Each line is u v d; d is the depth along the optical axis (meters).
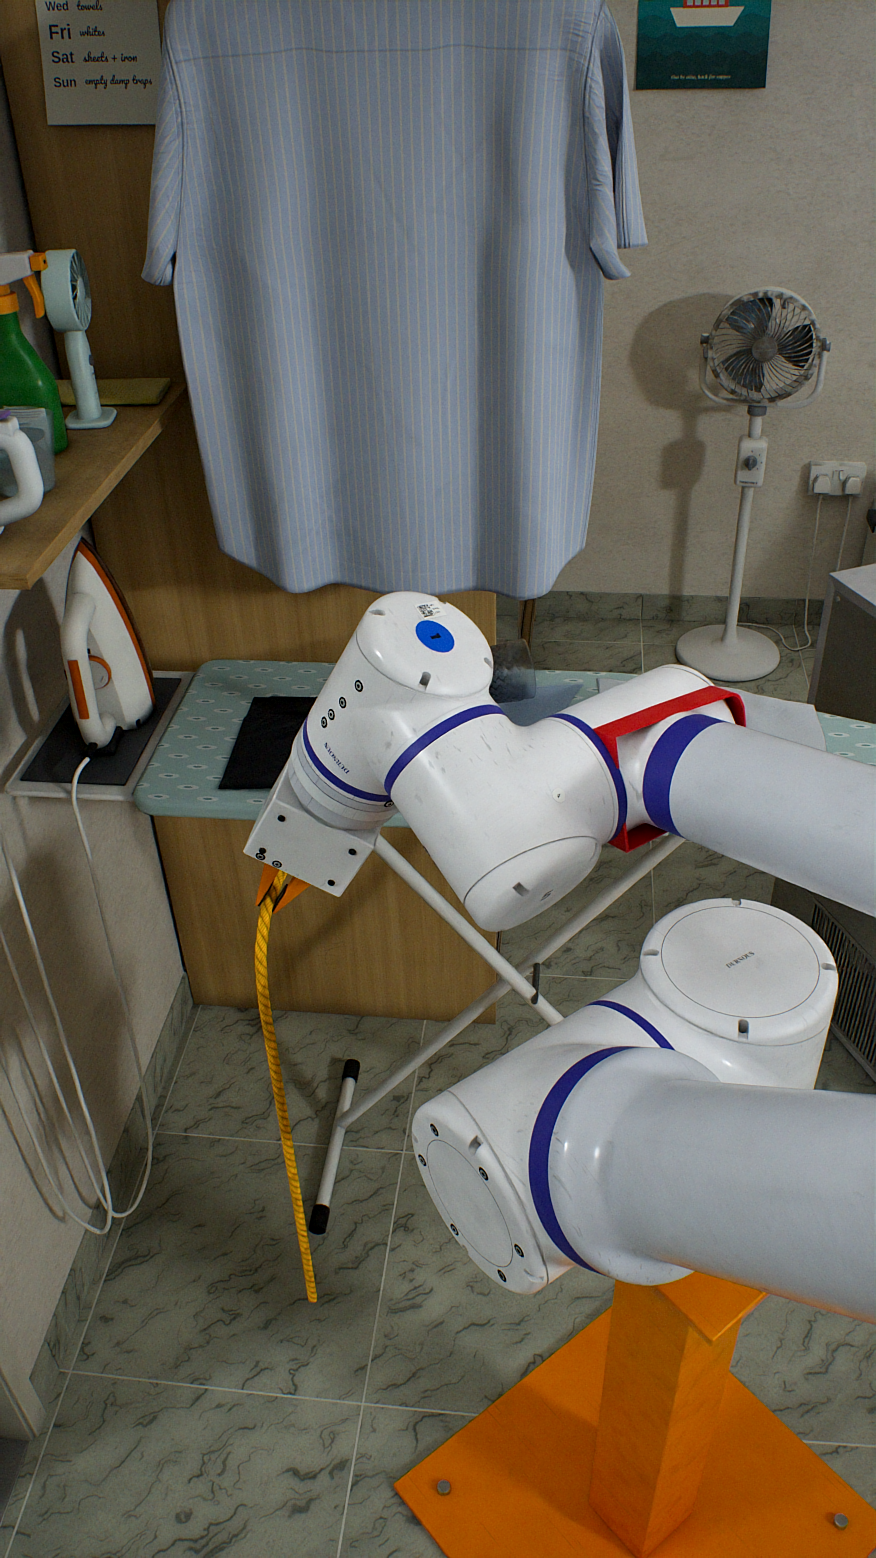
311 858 0.975
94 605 1.480
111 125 1.435
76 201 1.493
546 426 1.377
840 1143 0.598
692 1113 0.714
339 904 2.162
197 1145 2.094
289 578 1.524
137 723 1.585
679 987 0.940
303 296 1.342
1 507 1.180
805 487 3.273
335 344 1.370
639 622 3.549
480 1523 1.568
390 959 2.230
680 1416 1.302
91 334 1.594
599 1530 1.556
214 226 1.308
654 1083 0.788
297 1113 2.146
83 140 1.448
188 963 2.297
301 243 1.307
